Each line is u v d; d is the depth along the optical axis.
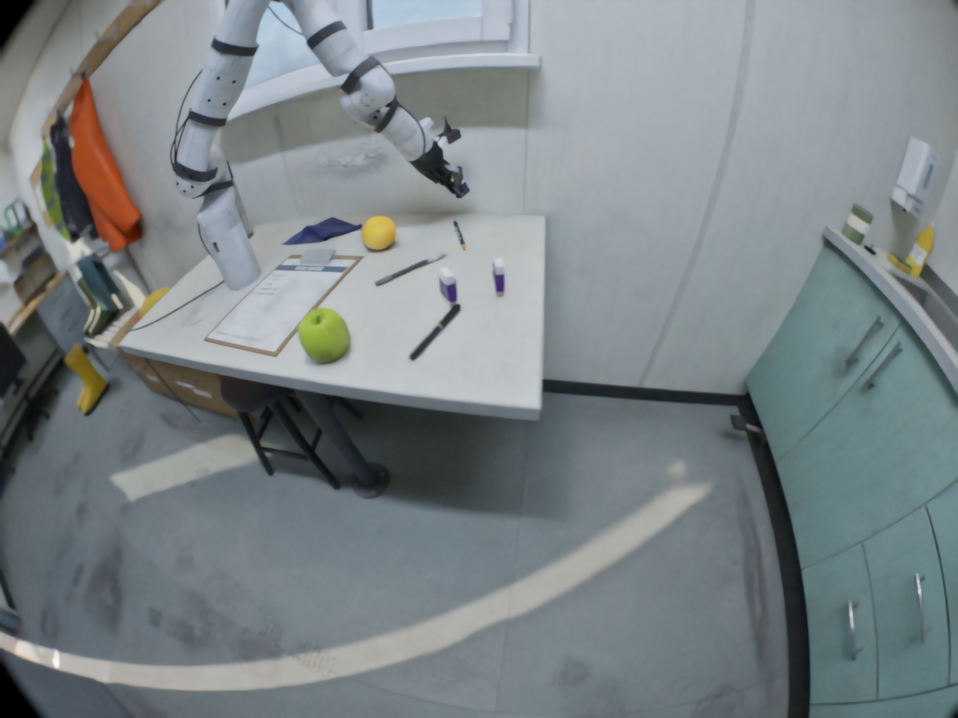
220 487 0.980
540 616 0.766
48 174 0.506
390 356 0.468
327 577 0.816
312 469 1.081
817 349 0.738
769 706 0.415
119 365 1.424
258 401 0.749
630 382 1.256
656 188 0.730
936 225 0.425
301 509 0.968
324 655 0.638
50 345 1.247
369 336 0.499
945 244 0.399
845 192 0.559
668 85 0.540
